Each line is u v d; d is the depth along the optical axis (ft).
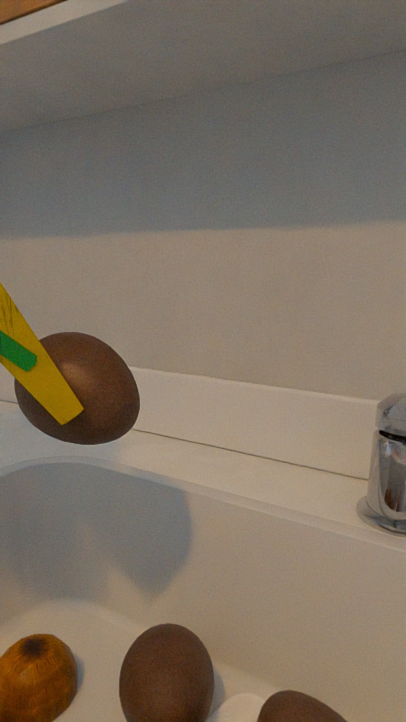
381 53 1.101
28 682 0.884
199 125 1.365
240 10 0.955
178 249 1.451
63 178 1.648
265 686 0.983
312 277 1.255
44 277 1.754
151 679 0.794
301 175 1.237
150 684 0.789
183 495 1.100
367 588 0.896
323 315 1.253
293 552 0.968
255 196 1.307
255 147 1.289
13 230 1.806
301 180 1.238
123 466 1.228
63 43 1.110
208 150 1.360
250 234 1.328
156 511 1.136
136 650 0.871
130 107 1.475
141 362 1.576
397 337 1.168
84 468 1.245
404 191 1.121
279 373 1.335
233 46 1.095
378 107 1.126
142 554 1.152
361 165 1.161
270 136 1.265
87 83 1.322
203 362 1.456
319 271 1.244
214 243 1.387
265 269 1.318
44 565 1.219
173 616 1.104
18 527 1.176
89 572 1.228
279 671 0.975
